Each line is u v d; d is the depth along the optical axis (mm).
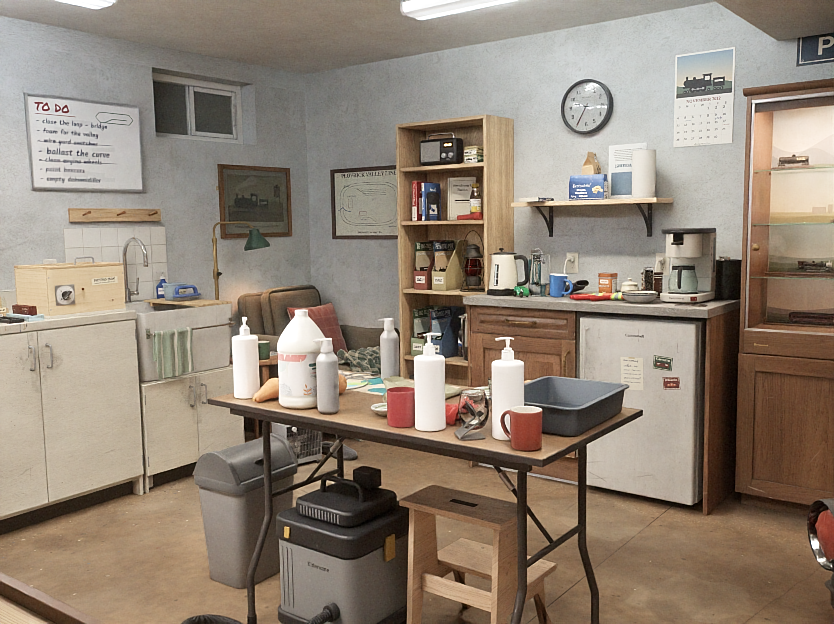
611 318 3715
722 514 3564
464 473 4189
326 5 3777
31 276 3621
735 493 3830
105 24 4083
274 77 5283
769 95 3407
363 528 2424
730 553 3154
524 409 2022
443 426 2175
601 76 4228
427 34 4393
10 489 3428
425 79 4899
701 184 3974
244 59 4981
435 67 4847
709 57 3889
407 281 4843
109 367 3760
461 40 4554
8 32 3932
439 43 4620
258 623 2664
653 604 2749
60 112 4143
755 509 3620
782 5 3087
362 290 5372
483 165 4386
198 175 4847
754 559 3097
